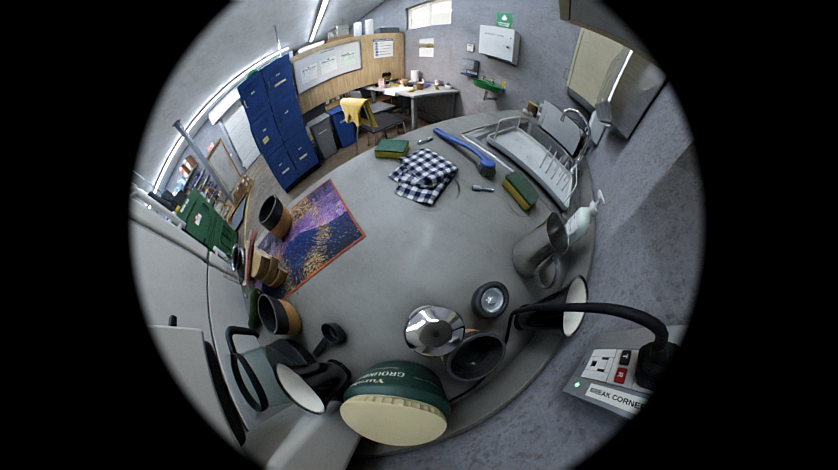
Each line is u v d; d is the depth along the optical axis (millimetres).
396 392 82
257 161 2385
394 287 259
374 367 157
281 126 876
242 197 1530
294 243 289
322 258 277
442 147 433
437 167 362
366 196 347
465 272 270
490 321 224
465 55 838
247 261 161
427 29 616
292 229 306
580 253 221
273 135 861
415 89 1315
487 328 218
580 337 61
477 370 135
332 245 290
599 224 177
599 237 159
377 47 943
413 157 390
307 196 352
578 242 262
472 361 171
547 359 87
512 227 311
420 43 942
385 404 56
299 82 751
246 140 1607
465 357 184
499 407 54
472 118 560
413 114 1410
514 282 255
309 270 263
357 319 228
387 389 85
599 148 213
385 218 321
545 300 154
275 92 459
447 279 265
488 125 540
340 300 242
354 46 734
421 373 143
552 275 252
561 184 391
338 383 105
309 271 262
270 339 149
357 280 262
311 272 261
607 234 121
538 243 204
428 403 70
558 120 486
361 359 187
